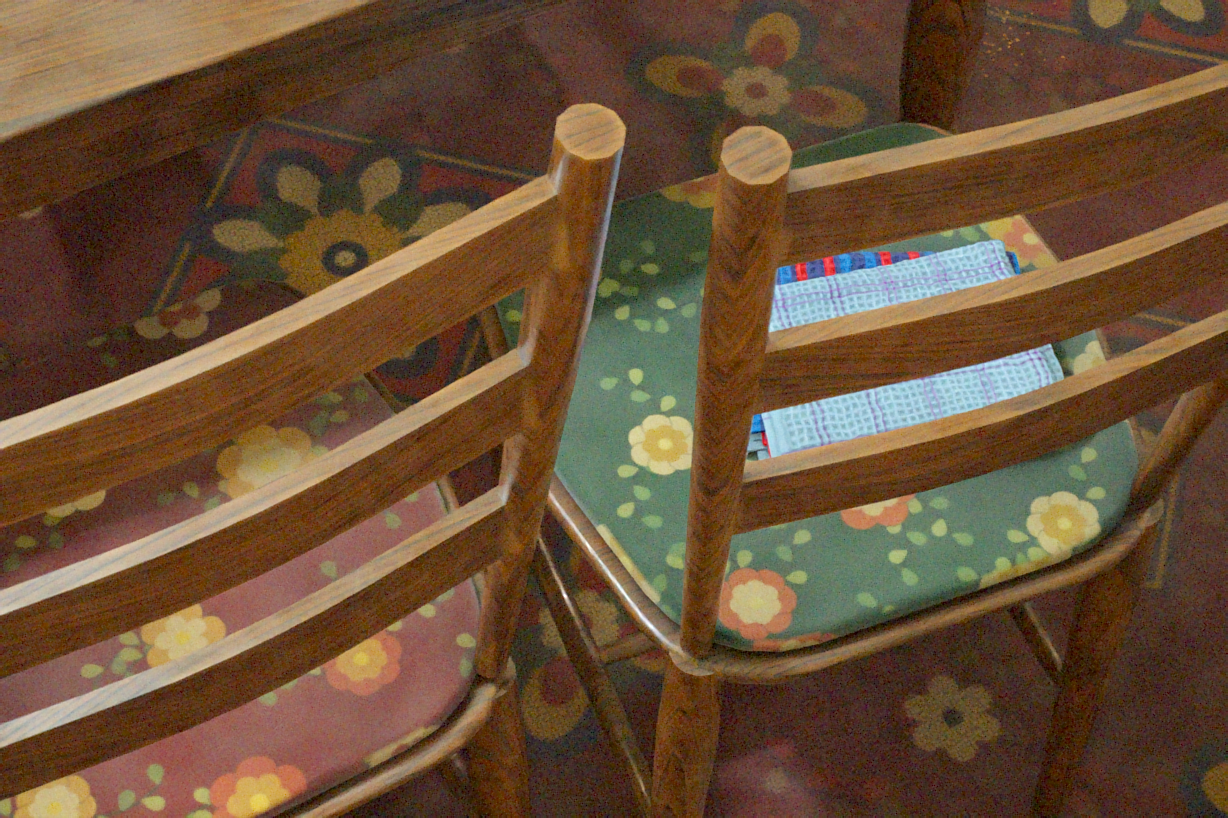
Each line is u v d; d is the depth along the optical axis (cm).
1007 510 153.0
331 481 111.2
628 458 154.7
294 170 228.4
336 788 142.5
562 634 180.2
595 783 191.3
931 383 154.6
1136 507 155.5
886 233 107.9
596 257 107.7
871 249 165.3
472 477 208.3
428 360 215.6
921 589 149.4
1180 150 109.9
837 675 197.6
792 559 150.4
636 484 153.5
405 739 142.8
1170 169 110.8
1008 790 191.8
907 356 119.5
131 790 140.1
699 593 138.3
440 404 113.7
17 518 98.6
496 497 127.7
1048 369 155.2
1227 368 139.4
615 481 153.6
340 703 143.8
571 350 113.6
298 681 144.6
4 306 218.1
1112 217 227.2
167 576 109.6
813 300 158.0
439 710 143.8
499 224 102.1
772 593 148.9
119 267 221.0
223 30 136.9
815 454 129.5
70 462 97.1
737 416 118.4
